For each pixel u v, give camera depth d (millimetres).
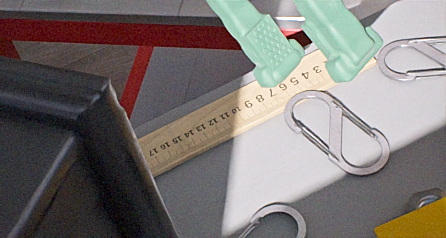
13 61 408
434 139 622
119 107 402
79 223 429
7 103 408
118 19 916
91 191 434
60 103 393
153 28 919
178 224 615
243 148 646
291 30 878
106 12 913
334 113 643
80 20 930
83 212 431
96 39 953
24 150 401
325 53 496
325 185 614
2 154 402
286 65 560
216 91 684
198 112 668
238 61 1351
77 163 413
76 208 424
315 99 663
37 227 393
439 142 620
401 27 693
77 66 1856
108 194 443
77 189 421
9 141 406
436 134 625
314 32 488
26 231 380
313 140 640
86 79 391
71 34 955
